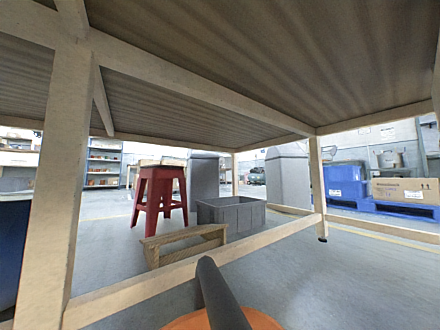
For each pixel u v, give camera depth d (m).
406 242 0.819
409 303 0.426
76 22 0.246
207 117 0.741
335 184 1.770
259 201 1.095
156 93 0.526
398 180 1.362
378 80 0.453
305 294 0.461
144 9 0.261
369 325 0.364
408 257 0.668
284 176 1.469
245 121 0.795
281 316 0.389
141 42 0.326
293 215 1.394
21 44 0.330
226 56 0.364
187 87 0.402
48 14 0.254
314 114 0.704
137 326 0.364
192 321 0.127
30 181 3.300
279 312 0.401
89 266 0.607
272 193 1.629
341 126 0.789
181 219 1.270
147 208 0.925
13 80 0.454
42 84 0.474
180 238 0.593
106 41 0.301
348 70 0.411
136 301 0.289
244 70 0.412
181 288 0.488
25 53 0.354
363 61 0.378
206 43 0.328
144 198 2.474
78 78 0.265
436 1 0.247
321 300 0.439
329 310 0.406
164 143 1.145
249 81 0.459
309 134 0.852
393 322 0.371
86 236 0.911
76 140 0.255
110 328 0.359
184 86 0.398
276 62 0.382
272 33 0.305
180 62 0.383
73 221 0.249
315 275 0.550
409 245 0.782
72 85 0.259
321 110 0.661
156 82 0.380
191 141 1.252
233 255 0.440
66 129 0.249
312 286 0.495
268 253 0.708
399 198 1.351
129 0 0.248
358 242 0.822
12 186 1.834
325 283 0.508
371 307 0.414
